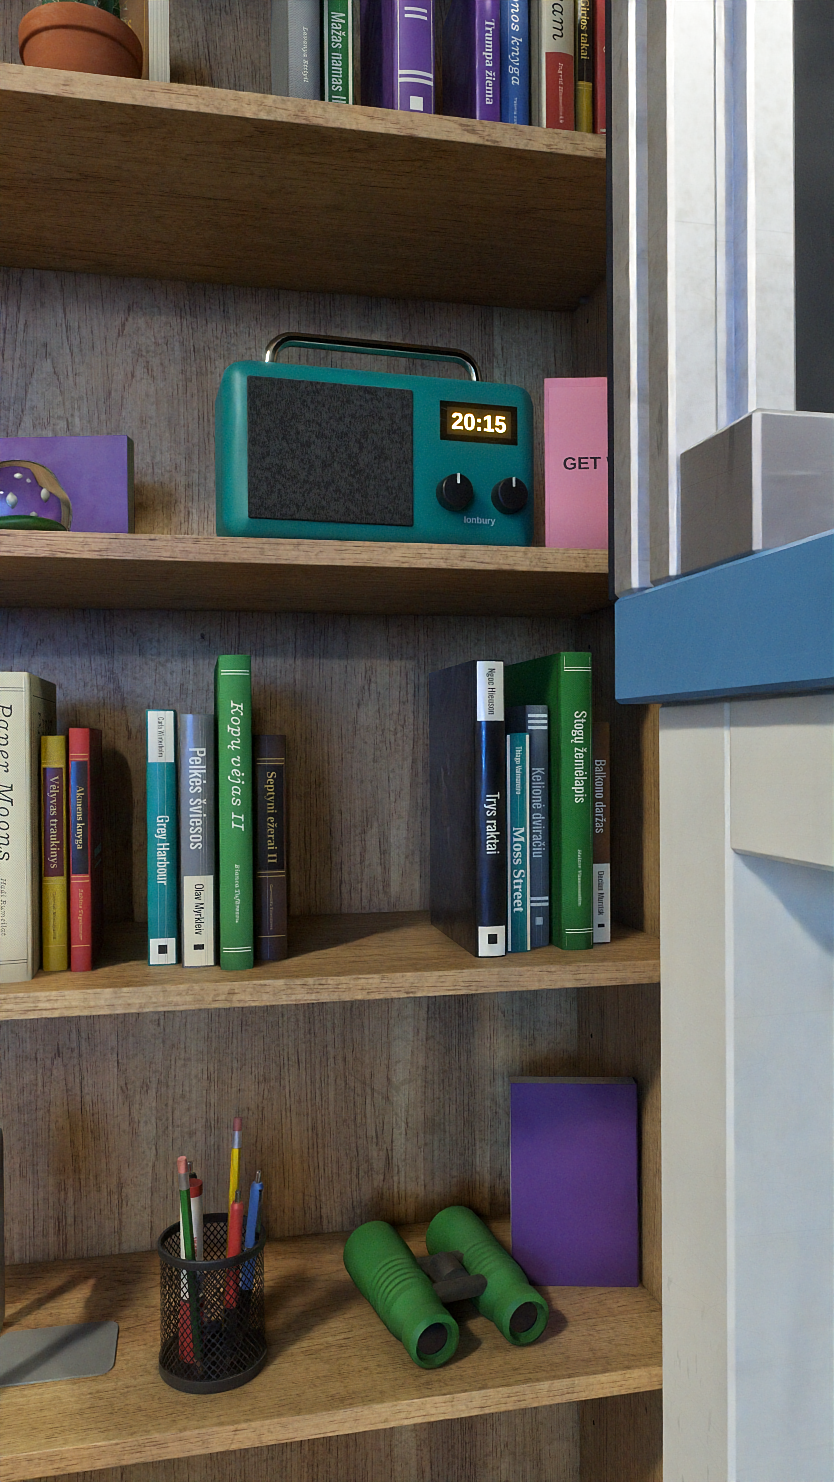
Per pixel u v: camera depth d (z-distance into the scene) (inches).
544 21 32.61
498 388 33.98
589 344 40.66
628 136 12.55
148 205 33.61
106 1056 38.76
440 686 36.19
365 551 29.66
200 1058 39.46
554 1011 42.33
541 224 35.02
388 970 30.27
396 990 29.91
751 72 11.77
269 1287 36.35
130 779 38.89
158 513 39.04
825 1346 11.51
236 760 30.38
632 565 12.56
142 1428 28.90
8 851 29.03
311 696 40.25
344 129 29.52
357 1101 40.70
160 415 39.04
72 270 38.18
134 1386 30.80
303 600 36.64
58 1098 38.42
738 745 10.98
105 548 28.21
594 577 31.96
